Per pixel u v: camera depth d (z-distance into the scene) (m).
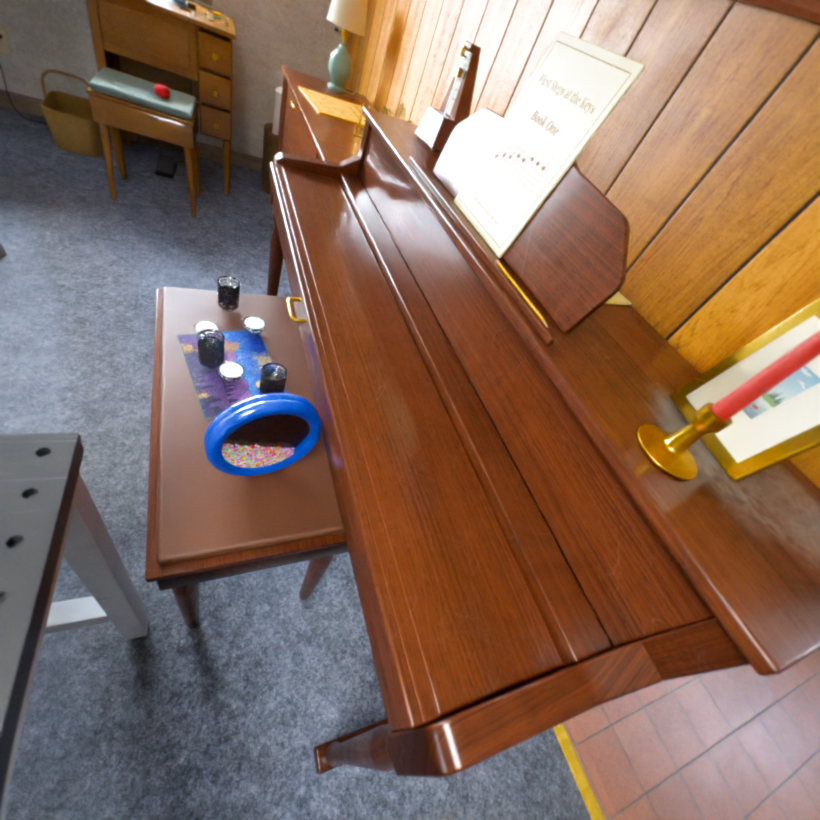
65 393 1.249
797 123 0.589
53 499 0.394
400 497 0.545
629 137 0.819
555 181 0.634
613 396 0.531
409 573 0.478
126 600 0.720
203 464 0.721
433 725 0.379
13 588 0.340
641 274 0.801
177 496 0.668
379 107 1.992
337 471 0.581
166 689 0.878
